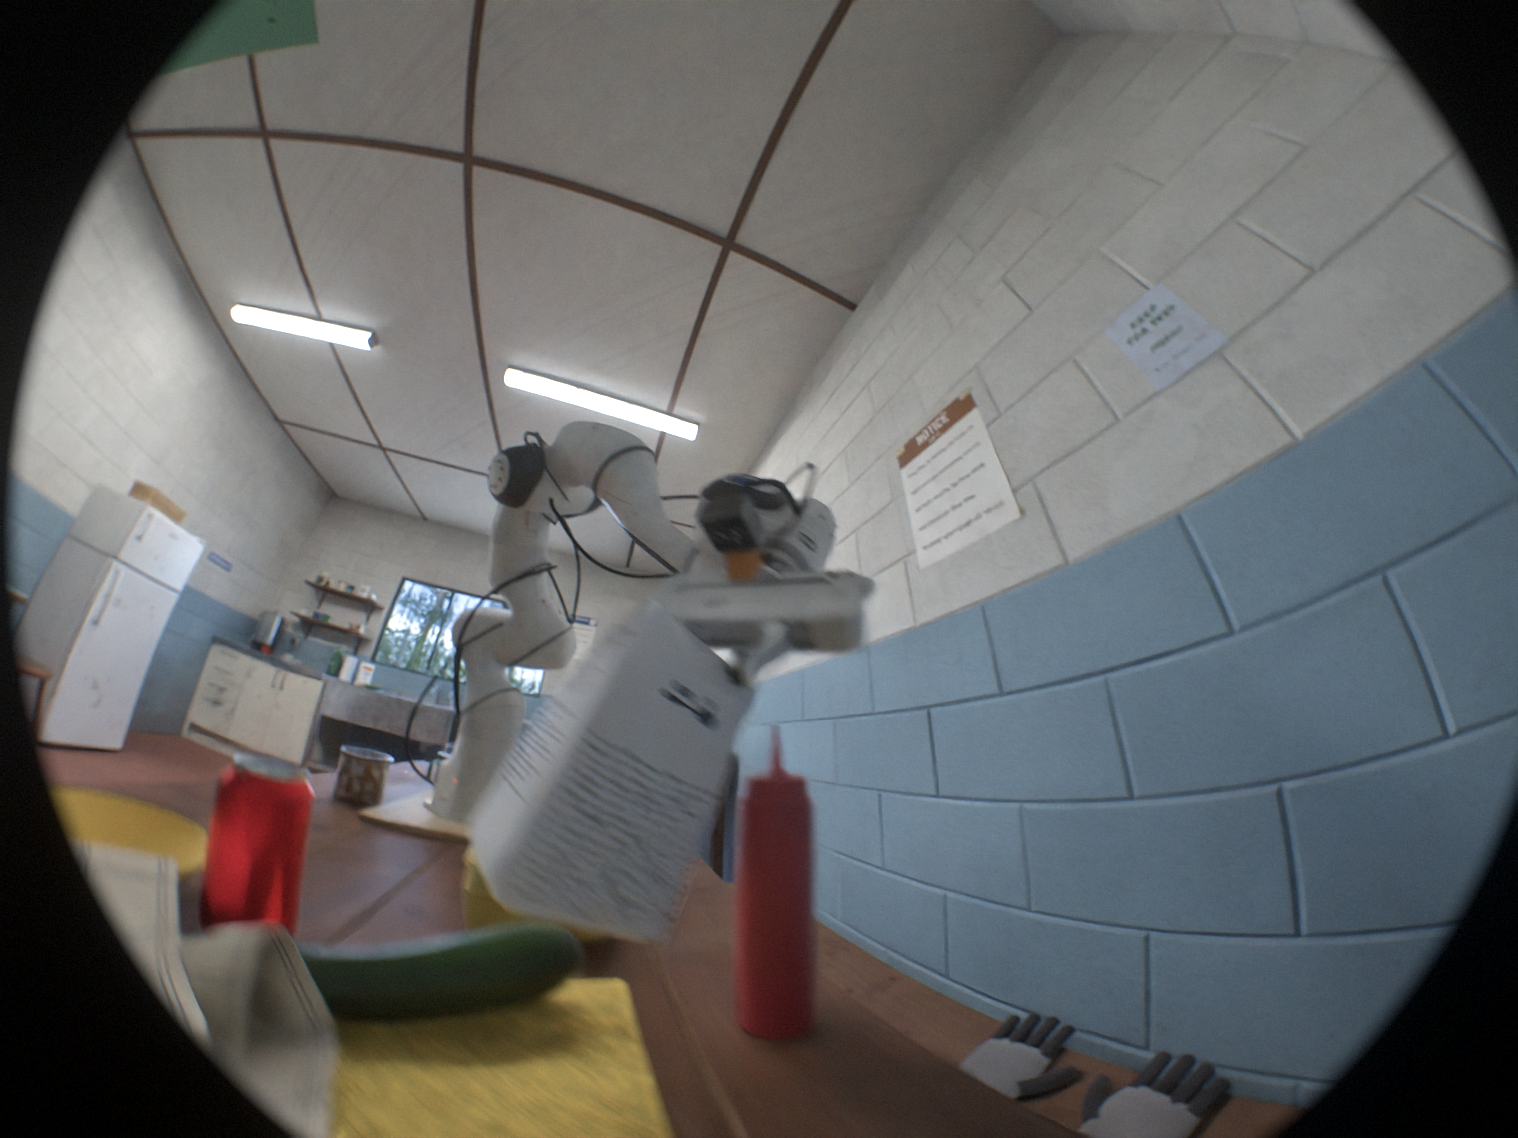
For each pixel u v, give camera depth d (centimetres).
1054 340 67.6
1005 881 48.8
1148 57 38.0
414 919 16.5
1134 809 36.7
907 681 86.5
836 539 134.7
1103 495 54.3
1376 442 18.3
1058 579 59.2
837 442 152.5
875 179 117.1
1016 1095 16.4
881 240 138.8
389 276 126.5
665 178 115.9
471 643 56.0
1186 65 30.8
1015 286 79.4
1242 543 33.6
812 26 71.3
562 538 368.3
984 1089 7.6
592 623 378.5
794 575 30.6
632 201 122.0
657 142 103.7
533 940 14.1
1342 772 16.3
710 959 21.6
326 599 246.6
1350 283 18.5
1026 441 71.2
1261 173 26.0
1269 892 17.5
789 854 19.2
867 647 104.0
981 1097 7.2
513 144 94.3
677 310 168.0
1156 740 37.8
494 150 94.2
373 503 302.6
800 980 15.3
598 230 131.1
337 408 191.3
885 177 116.2
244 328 115.8
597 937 21.7
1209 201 35.6
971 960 46.2
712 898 33.8
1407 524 14.9
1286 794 21.0
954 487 87.8
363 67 48.9
